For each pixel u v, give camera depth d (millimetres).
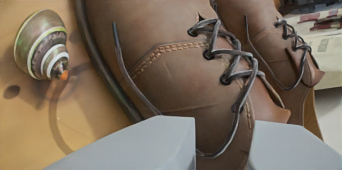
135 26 117
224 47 126
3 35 100
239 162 117
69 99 129
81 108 134
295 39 207
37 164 112
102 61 135
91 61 138
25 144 108
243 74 114
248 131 112
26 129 109
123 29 118
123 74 120
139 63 119
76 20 131
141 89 126
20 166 104
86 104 137
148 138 51
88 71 139
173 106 121
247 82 120
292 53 205
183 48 118
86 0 124
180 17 122
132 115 144
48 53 98
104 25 121
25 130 109
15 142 104
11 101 104
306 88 201
